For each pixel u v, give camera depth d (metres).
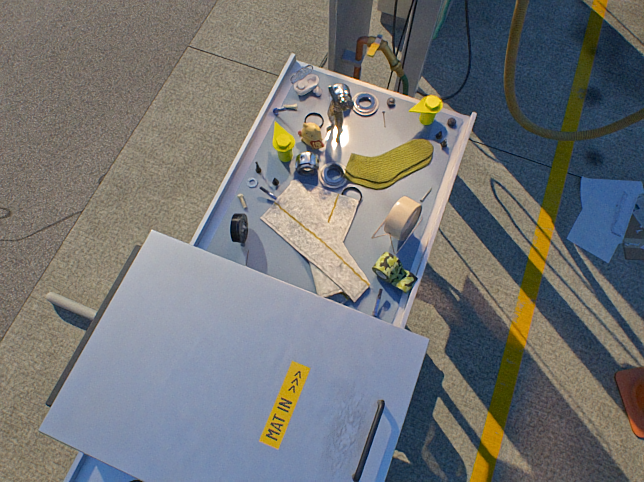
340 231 1.158
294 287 0.955
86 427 0.859
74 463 0.956
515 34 1.652
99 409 0.870
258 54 2.512
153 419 0.865
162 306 0.939
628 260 2.109
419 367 0.900
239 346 0.912
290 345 0.913
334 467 0.838
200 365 0.899
